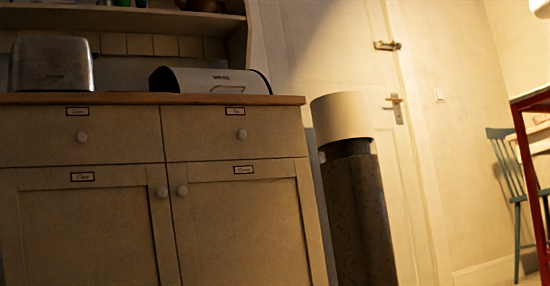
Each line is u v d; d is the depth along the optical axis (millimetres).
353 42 2838
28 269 1418
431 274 2725
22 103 1506
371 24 2940
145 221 1627
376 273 2157
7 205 1425
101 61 2143
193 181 1728
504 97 3409
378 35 2944
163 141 1711
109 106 1649
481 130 3196
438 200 2836
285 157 1917
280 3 2671
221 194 1773
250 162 1844
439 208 2826
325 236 2464
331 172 2275
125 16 2047
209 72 2014
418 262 2699
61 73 1601
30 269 1421
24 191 1467
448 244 2831
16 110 1500
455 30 3310
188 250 1663
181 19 2161
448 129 3040
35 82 1553
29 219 1455
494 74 3413
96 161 1589
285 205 1878
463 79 3224
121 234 1581
